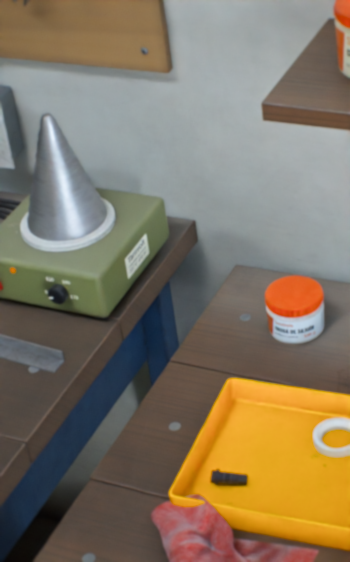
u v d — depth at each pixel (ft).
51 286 5.111
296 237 5.493
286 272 5.633
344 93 4.257
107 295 5.057
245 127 5.269
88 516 4.472
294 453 4.593
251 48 5.029
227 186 5.494
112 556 4.300
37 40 5.399
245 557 4.217
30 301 5.219
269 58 5.020
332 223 5.364
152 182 5.667
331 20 4.751
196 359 5.123
